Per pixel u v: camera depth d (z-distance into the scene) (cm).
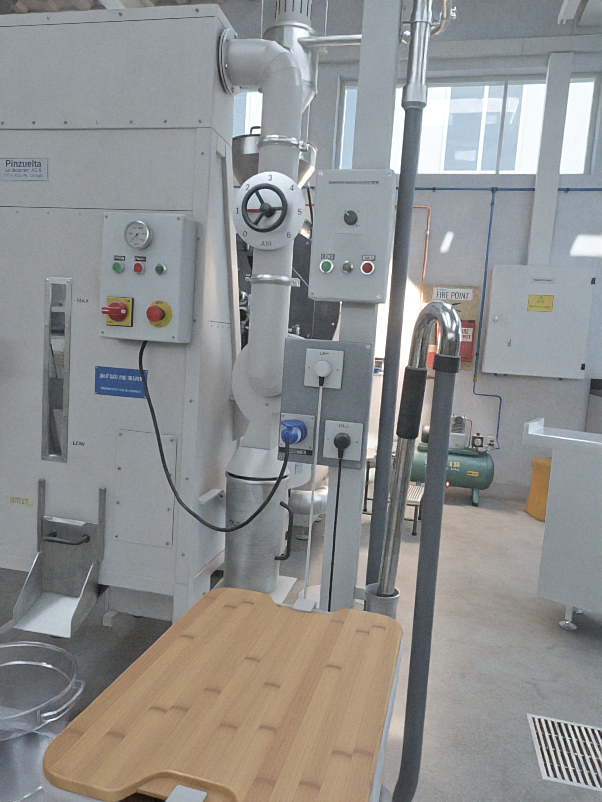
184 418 154.9
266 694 69.3
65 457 164.1
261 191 146.7
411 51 135.6
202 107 146.7
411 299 476.9
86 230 157.2
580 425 456.9
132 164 152.7
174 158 150.1
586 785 162.7
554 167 437.4
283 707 67.1
